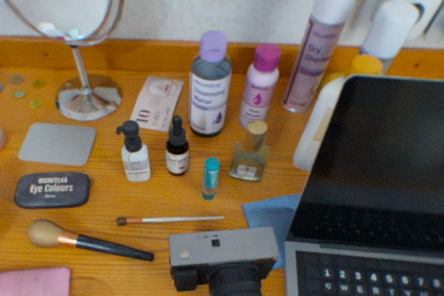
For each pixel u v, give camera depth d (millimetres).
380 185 371
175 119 429
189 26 569
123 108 585
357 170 360
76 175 500
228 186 506
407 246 434
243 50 583
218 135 555
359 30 560
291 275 426
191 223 476
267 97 500
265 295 426
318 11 444
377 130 326
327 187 380
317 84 534
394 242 431
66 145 539
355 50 574
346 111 316
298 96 551
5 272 428
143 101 584
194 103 498
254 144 440
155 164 526
